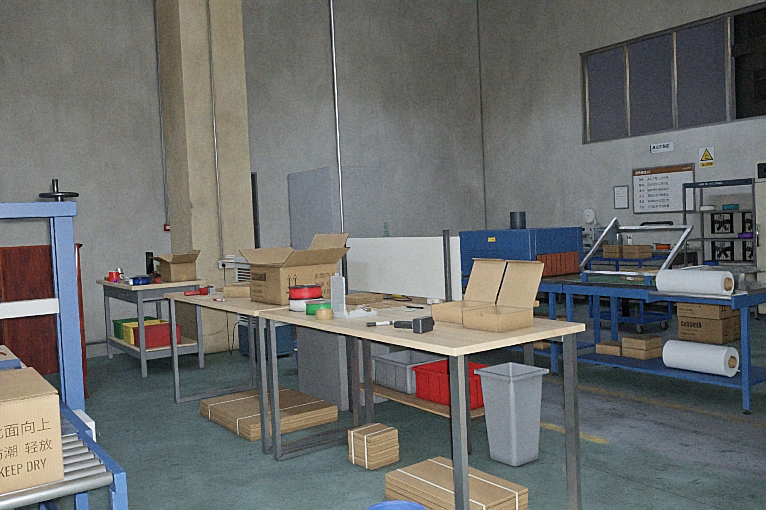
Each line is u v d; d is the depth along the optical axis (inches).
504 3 462.44
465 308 122.41
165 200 357.70
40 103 323.85
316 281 168.65
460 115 475.55
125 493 75.76
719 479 132.64
